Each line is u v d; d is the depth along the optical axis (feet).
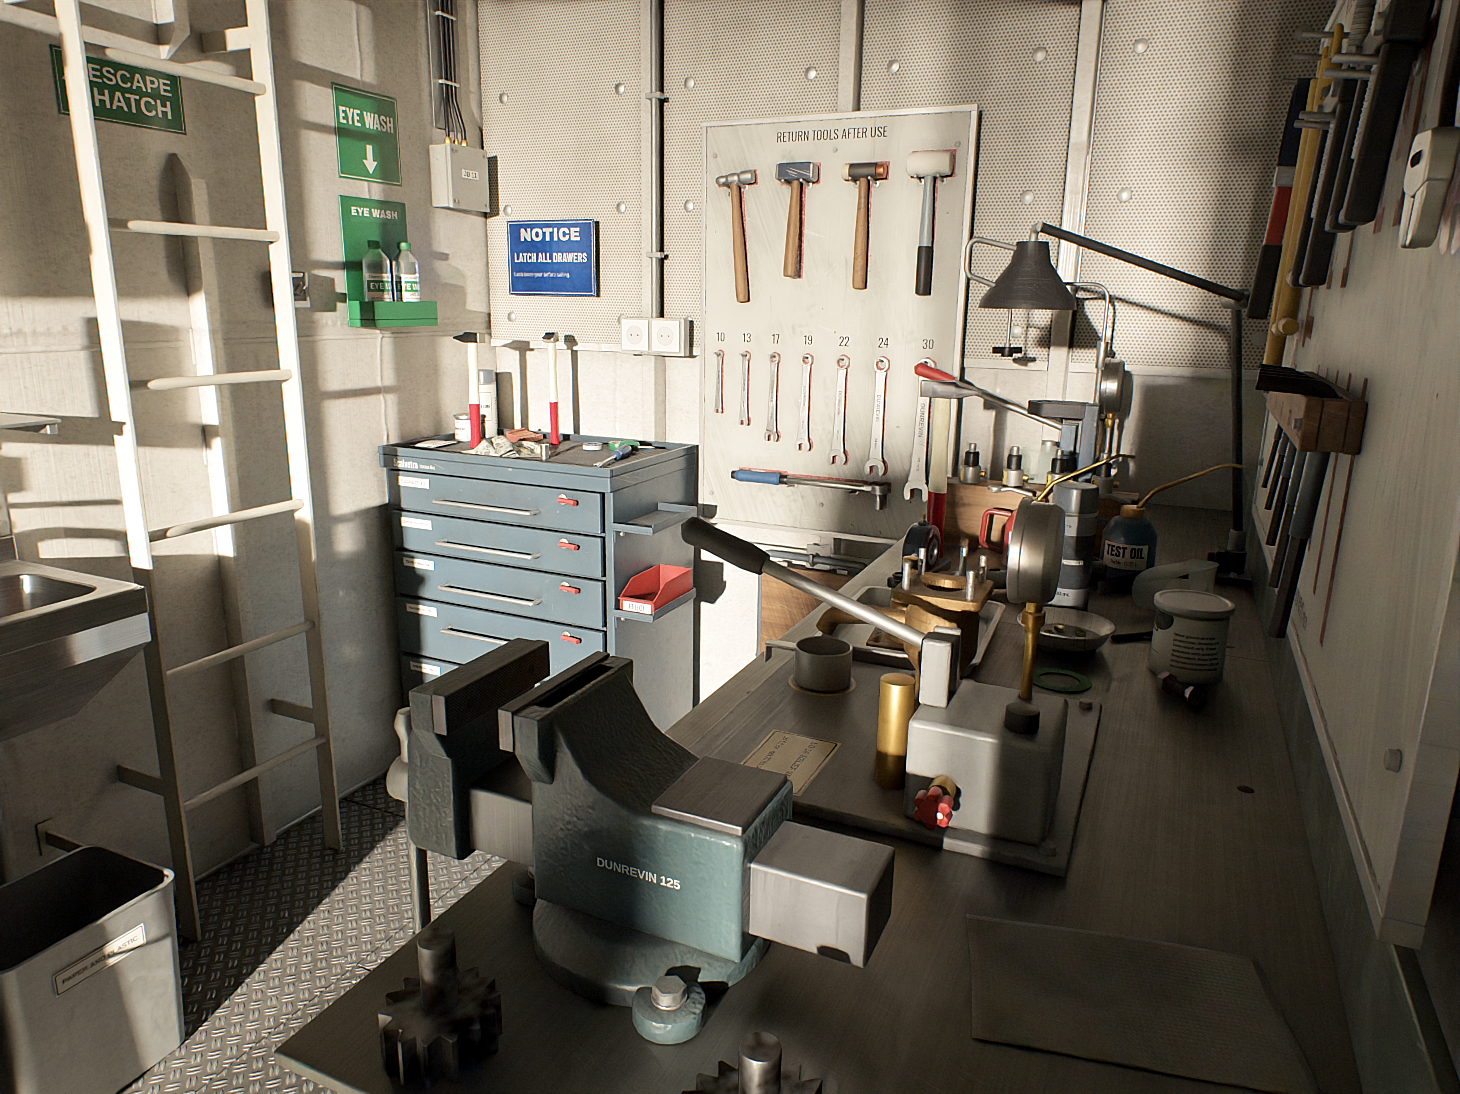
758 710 3.494
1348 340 2.754
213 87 6.809
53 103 5.883
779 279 8.156
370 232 8.223
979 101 7.440
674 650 9.039
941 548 5.681
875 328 7.903
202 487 7.087
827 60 7.850
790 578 2.969
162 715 6.384
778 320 8.236
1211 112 6.826
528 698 2.207
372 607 8.770
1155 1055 1.966
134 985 5.492
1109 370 6.178
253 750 7.582
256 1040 5.903
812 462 8.379
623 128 8.721
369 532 8.632
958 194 7.416
